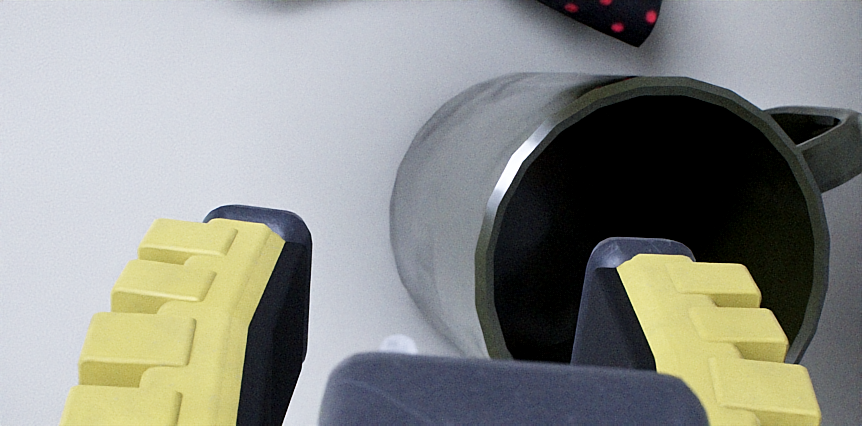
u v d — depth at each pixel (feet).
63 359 1.179
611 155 1.235
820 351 1.347
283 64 1.172
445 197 1.019
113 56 1.138
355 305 1.230
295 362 0.560
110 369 0.459
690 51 1.253
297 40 1.171
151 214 1.172
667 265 0.549
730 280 0.541
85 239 1.163
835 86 1.294
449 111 1.153
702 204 1.153
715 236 1.135
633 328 0.516
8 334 1.164
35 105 1.131
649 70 1.248
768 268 1.046
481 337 0.937
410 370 0.261
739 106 0.935
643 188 1.249
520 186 1.222
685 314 0.519
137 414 0.431
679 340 0.502
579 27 1.225
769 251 1.042
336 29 1.176
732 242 1.105
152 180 1.167
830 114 1.075
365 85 1.192
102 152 1.152
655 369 0.493
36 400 1.181
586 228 1.244
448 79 1.208
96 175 1.155
